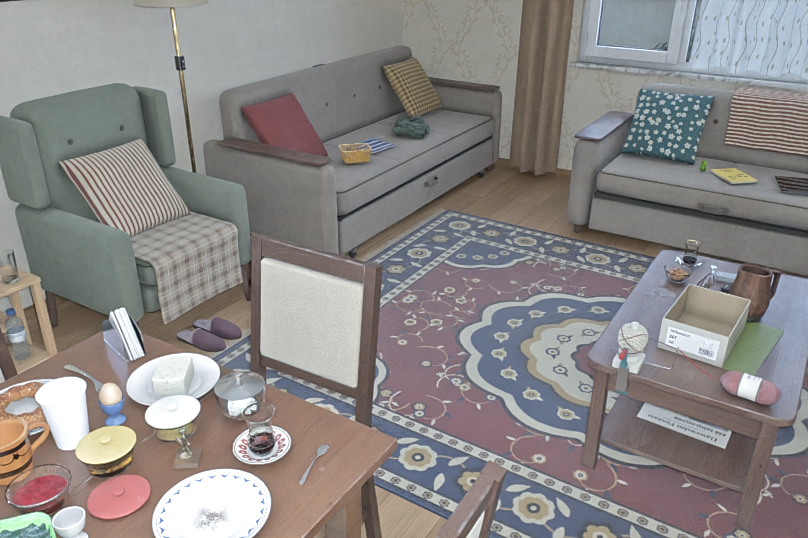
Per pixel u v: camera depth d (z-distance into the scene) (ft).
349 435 4.757
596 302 11.494
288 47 14.487
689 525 7.311
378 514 6.806
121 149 10.378
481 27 16.717
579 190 13.492
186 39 12.266
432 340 10.450
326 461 4.531
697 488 7.782
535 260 12.886
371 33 16.808
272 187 12.259
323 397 9.201
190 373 5.249
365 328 5.868
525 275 12.343
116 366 5.477
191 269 9.961
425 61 17.838
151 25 11.606
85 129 10.076
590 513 7.444
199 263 10.067
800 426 8.736
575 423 8.754
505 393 9.297
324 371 6.182
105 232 9.059
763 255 12.213
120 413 4.925
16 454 4.291
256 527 3.968
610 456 8.226
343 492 4.290
